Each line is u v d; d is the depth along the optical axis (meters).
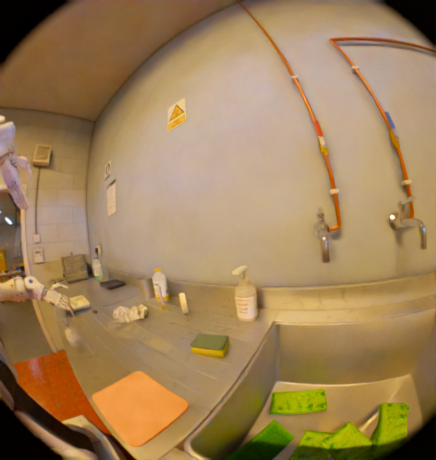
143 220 1.002
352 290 0.444
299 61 0.450
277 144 0.564
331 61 0.377
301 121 0.506
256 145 0.606
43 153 1.084
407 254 0.346
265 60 0.526
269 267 0.616
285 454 0.146
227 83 0.641
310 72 0.441
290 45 0.444
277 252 0.598
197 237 0.780
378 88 0.307
